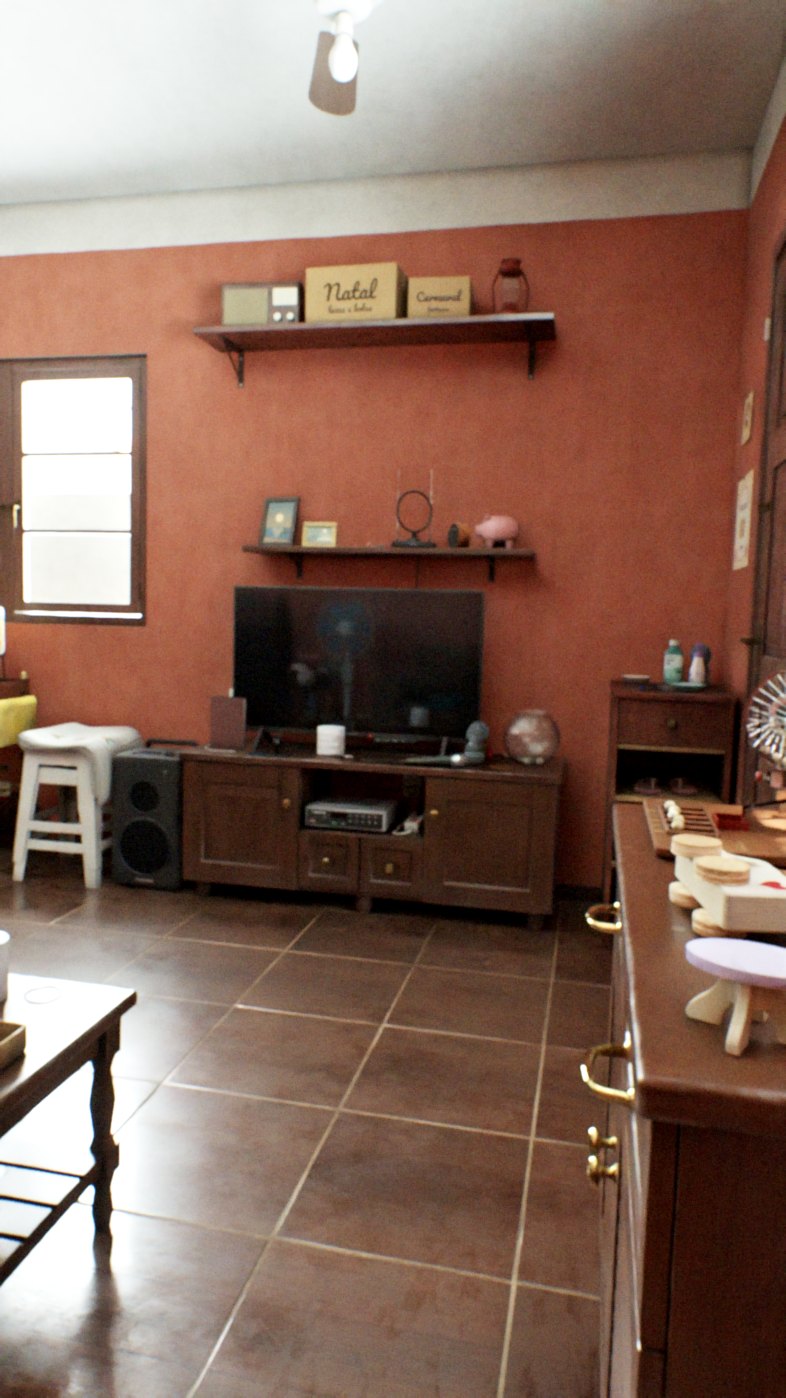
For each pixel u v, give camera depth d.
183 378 3.670
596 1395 1.281
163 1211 1.644
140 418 3.757
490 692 3.503
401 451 3.503
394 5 2.471
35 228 3.755
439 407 3.459
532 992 2.640
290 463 3.602
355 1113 1.981
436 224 3.405
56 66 2.796
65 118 3.096
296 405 3.578
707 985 0.740
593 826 3.459
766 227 2.804
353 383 3.522
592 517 3.370
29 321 3.796
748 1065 0.609
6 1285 1.456
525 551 3.226
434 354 3.447
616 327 3.299
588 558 3.385
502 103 2.932
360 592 3.374
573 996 2.619
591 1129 1.086
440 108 2.971
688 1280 0.607
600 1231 1.453
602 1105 2.040
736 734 2.930
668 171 3.218
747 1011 0.633
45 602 3.917
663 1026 0.664
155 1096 2.027
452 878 3.158
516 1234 1.609
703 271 3.221
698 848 0.927
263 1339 1.363
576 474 3.370
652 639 3.358
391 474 3.519
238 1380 1.289
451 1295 1.461
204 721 3.769
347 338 3.385
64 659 3.886
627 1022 0.997
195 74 2.818
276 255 3.548
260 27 2.581
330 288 3.273
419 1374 1.308
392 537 3.538
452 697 3.331
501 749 3.512
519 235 3.346
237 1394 1.266
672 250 3.238
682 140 3.128
